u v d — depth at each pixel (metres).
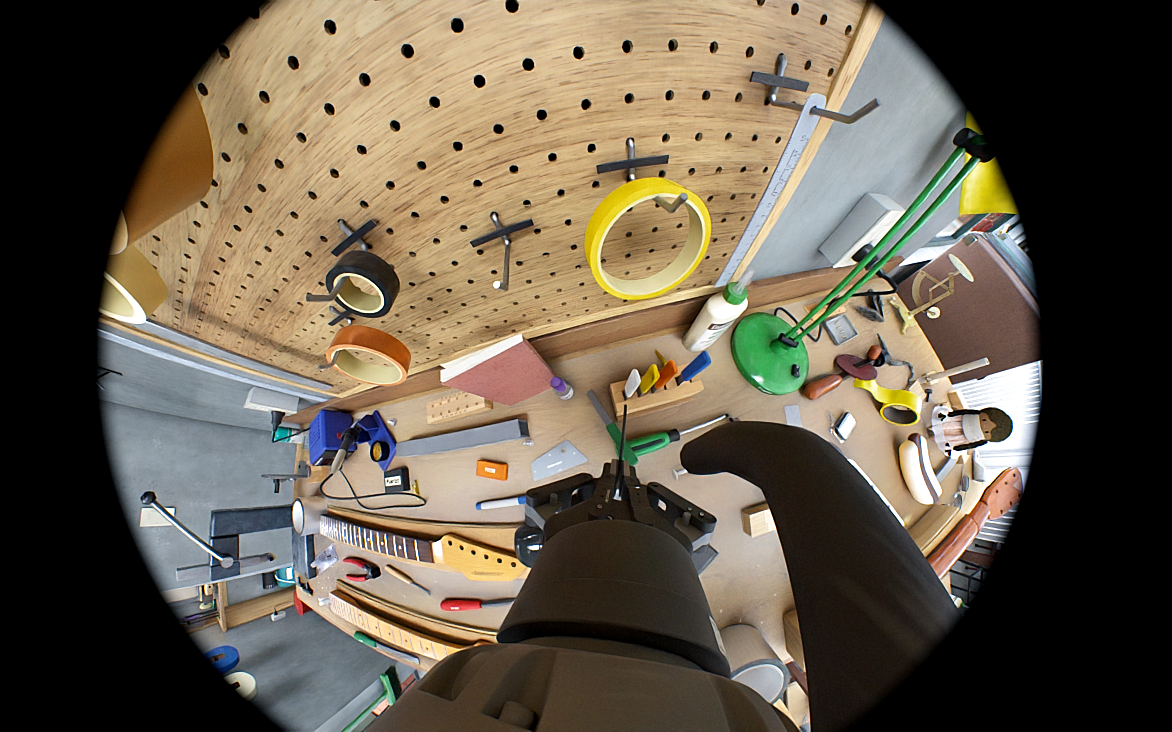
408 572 0.273
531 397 0.372
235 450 0.399
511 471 0.328
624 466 0.176
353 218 0.092
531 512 0.116
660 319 0.329
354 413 0.454
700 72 0.054
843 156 0.087
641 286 0.165
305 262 0.099
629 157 0.100
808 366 0.266
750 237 0.132
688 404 0.314
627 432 0.319
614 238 0.165
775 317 0.310
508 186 0.110
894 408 0.189
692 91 0.063
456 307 0.205
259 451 0.506
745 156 0.096
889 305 0.259
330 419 0.373
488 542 0.275
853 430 0.217
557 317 0.263
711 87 0.060
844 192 0.121
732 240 0.176
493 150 0.087
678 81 0.060
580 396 0.356
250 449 0.467
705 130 0.083
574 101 0.070
